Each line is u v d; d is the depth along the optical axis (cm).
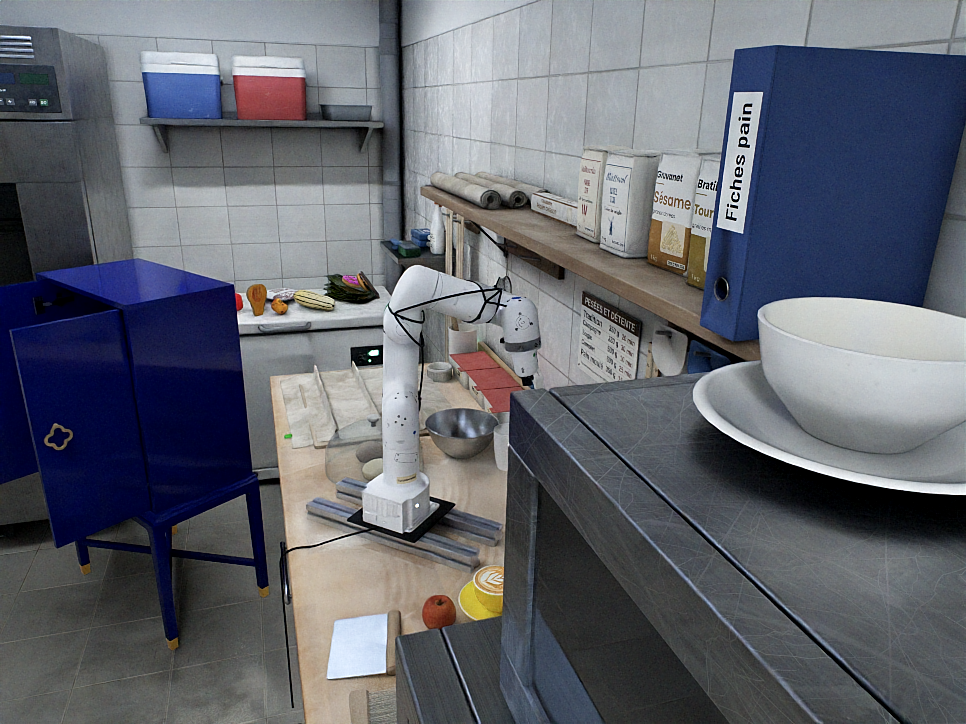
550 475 43.3
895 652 25.9
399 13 370.1
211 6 346.2
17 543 310.1
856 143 80.5
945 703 23.7
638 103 154.4
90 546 285.2
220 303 238.1
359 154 388.7
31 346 198.7
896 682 24.6
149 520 236.3
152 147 357.8
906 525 34.0
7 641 254.0
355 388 242.1
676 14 138.5
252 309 339.8
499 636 65.3
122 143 353.3
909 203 85.5
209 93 329.0
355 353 351.6
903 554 31.8
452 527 162.5
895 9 92.6
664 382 51.4
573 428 43.6
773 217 80.4
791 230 81.7
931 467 38.7
